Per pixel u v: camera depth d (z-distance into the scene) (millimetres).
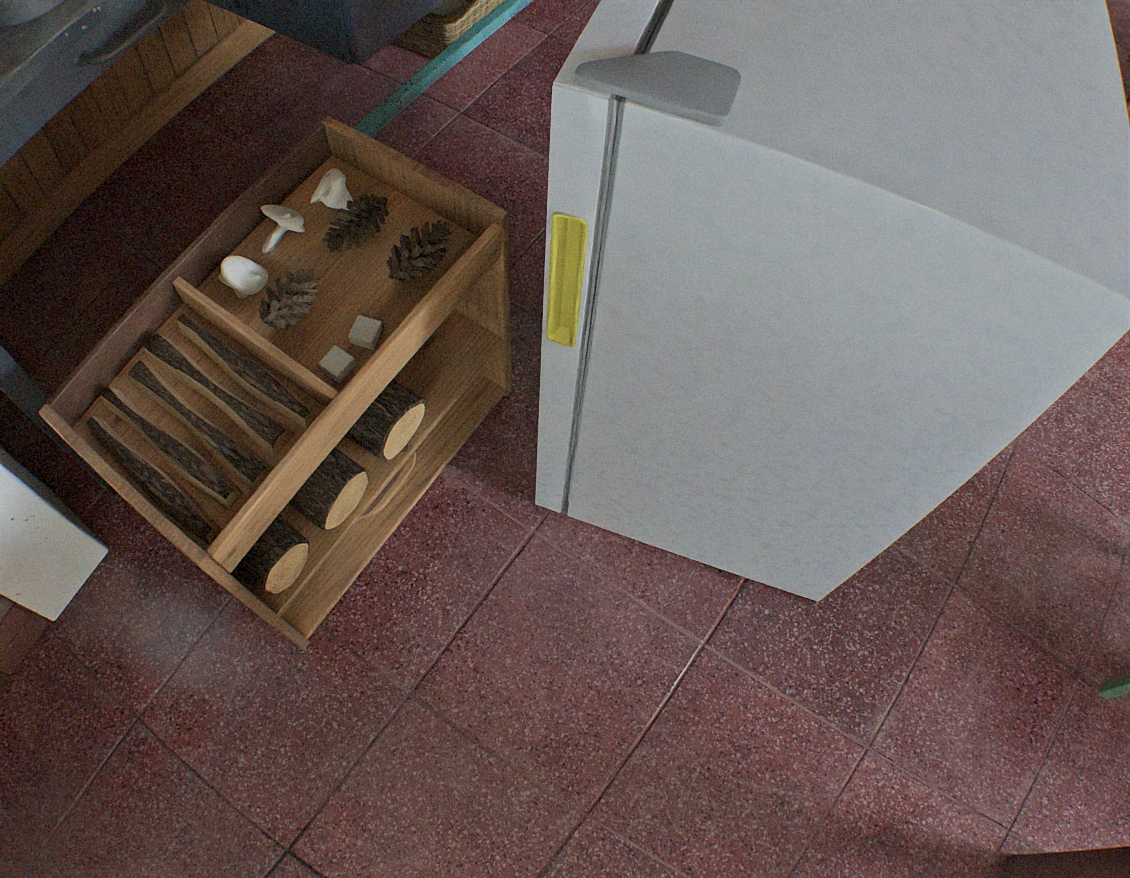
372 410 1102
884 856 1124
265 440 919
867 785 1172
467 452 1379
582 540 1325
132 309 942
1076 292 536
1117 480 1388
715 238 652
